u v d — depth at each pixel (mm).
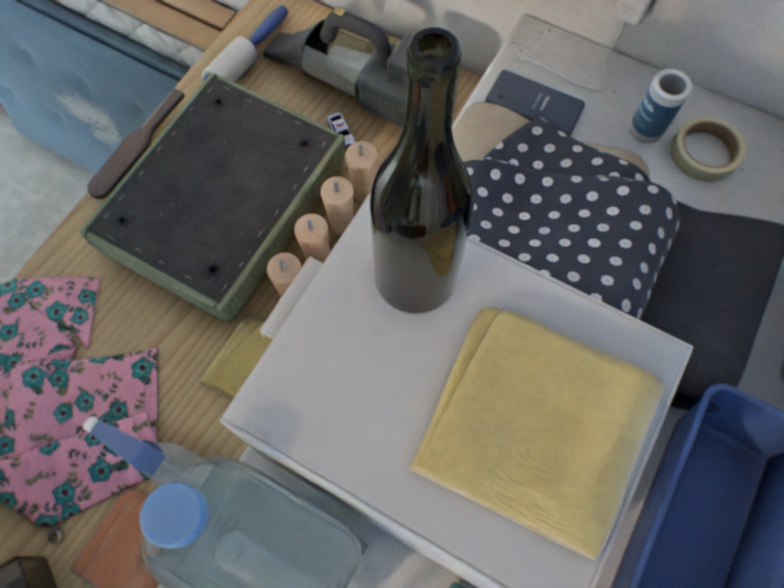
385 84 1118
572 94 1026
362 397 592
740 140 965
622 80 1036
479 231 834
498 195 877
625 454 556
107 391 1018
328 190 1019
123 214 1042
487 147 927
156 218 1040
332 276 636
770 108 1009
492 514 555
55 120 1994
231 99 1125
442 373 600
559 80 1036
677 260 892
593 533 535
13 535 945
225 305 988
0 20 1700
